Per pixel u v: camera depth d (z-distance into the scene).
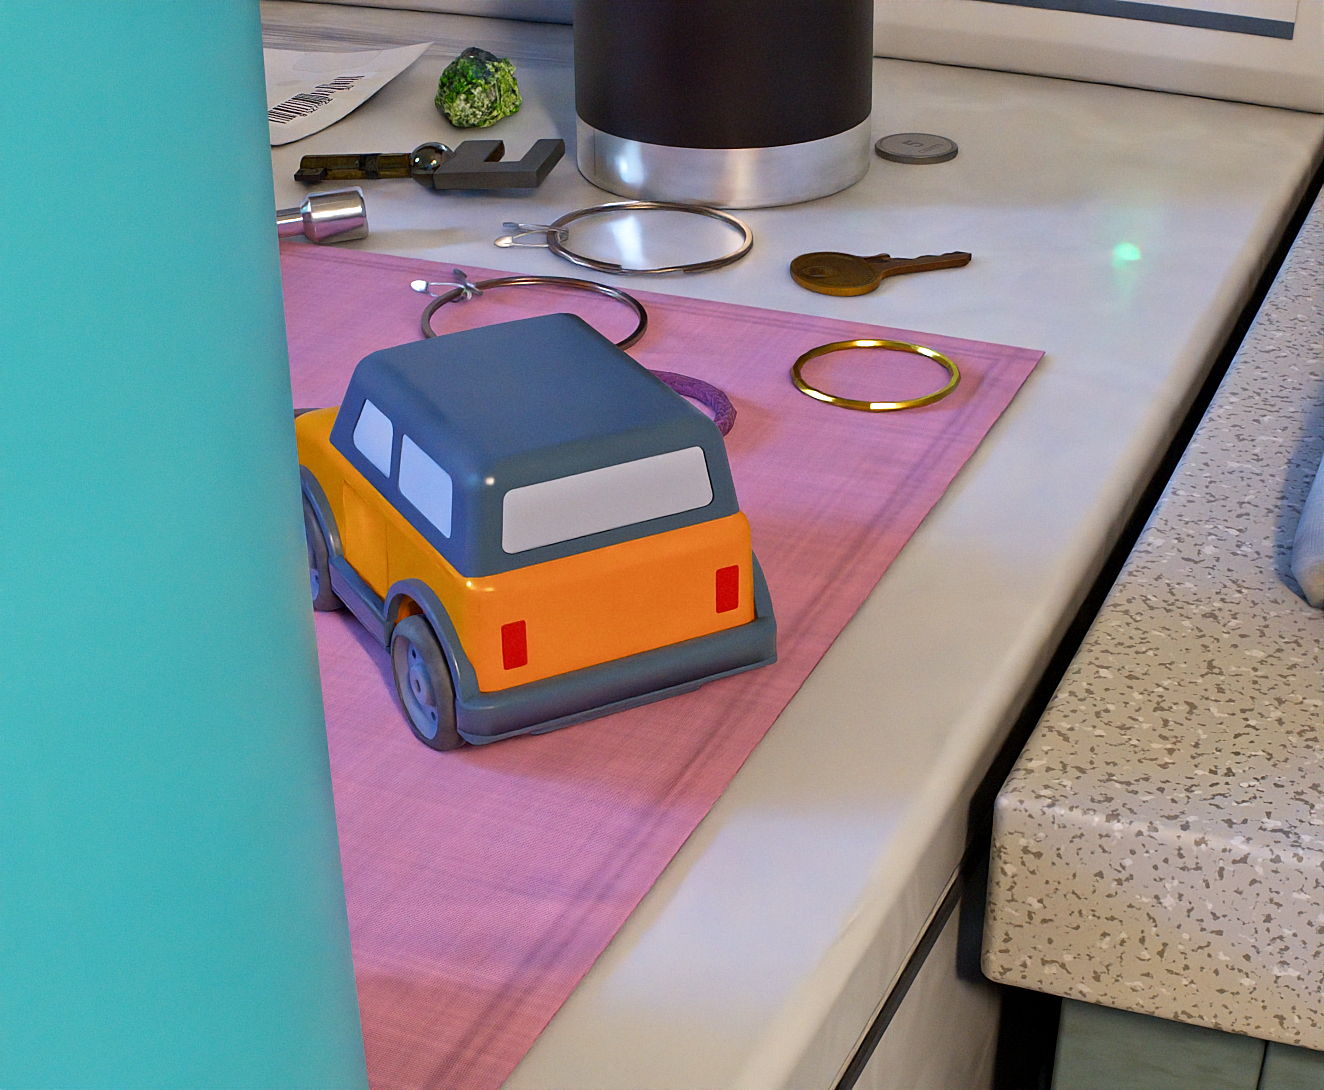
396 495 0.352
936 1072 0.383
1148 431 0.459
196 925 0.220
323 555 0.380
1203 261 0.539
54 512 0.191
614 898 0.322
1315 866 0.330
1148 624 0.390
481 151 0.583
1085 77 0.663
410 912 0.319
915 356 0.486
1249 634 0.386
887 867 0.331
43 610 0.194
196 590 0.207
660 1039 0.297
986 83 0.664
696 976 0.309
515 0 0.722
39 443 0.187
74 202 0.182
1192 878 0.339
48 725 0.199
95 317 0.187
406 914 0.319
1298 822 0.338
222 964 0.225
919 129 0.626
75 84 0.178
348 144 0.619
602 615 0.342
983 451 0.449
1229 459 0.445
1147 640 0.385
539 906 0.321
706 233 0.555
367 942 0.313
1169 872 0.340
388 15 0.736
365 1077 0.270
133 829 0.210
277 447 0.219
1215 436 0.455
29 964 0.208
